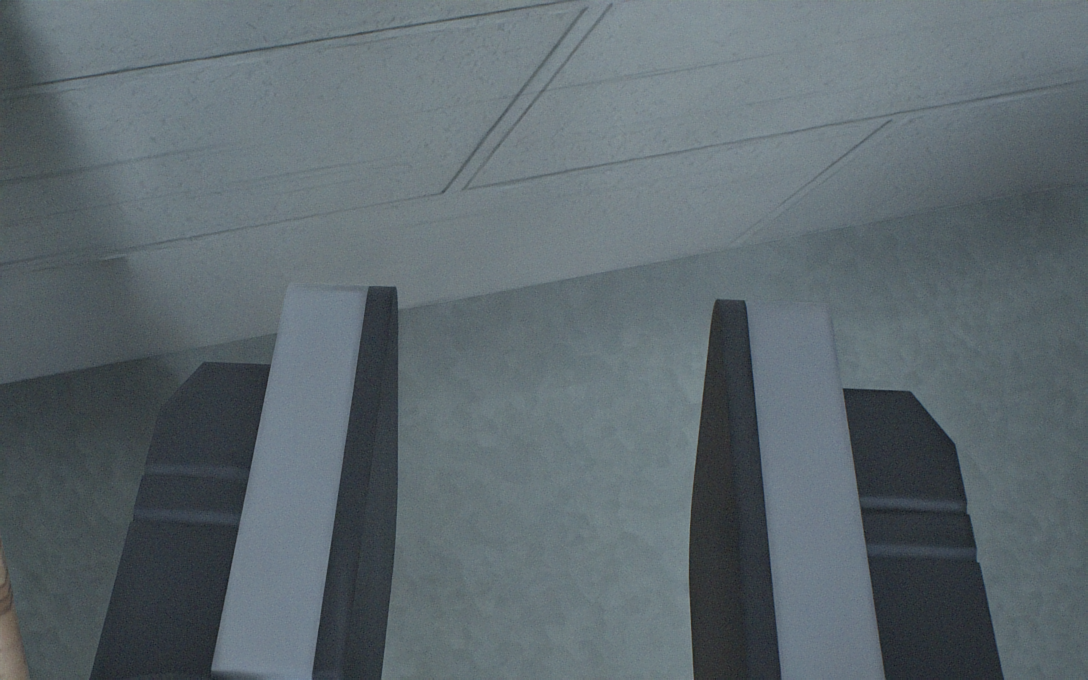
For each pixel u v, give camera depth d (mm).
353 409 123
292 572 113
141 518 123
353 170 808
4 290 864
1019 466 1122
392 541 144
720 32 742
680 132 862
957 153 1017
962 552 119
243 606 111
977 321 1133
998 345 1132
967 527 120
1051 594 1113
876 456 125
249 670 107
